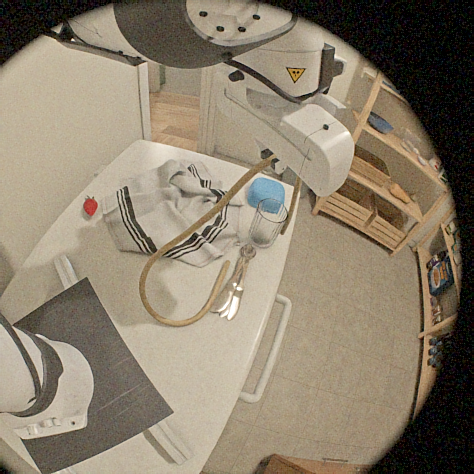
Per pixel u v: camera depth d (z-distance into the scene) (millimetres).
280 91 145
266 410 1068
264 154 290
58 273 451
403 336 1235
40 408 214
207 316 452
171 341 427
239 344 427
